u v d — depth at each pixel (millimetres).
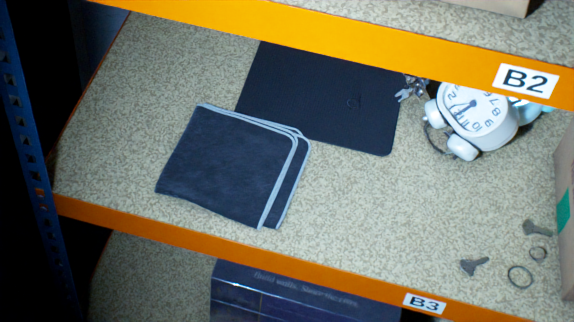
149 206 1060
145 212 1053
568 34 707
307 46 740
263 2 715
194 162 1103
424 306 1018
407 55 715
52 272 1234
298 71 1240
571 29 712
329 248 1032
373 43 715
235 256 1055
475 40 695
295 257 1019
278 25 730
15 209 2179
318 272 1028
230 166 1102
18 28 1908
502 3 711
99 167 1098
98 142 1127
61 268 1216
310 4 714
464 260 1029
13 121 958
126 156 1113
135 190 1076
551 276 1023
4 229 2135
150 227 1059
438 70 718
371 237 1047
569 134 1102
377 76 1242
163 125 1155
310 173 1112
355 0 722
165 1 746
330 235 1045
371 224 1061
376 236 1048
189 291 1442
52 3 1811
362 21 702
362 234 1049
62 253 1178
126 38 1271
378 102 1205
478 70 705
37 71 1983
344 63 1257
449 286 1005
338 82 1229
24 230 2136
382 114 1190
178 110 1176
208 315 1412
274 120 1169
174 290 1441
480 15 718
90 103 1175
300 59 1258
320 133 1158
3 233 2127
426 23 706
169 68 1232
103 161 1105
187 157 1109
